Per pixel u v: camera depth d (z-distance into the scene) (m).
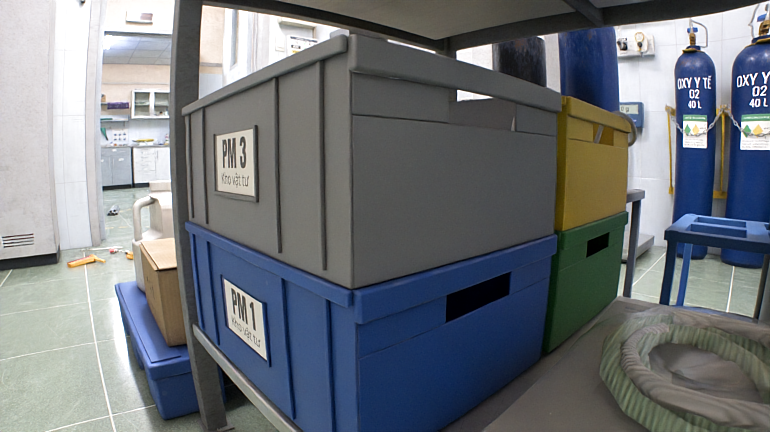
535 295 0.448
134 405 0.693
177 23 0.546
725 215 1.640
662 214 2.064
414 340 0.315
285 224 0.330
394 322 0.298
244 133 0.378
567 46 0.799
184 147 0.581
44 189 1.624
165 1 4.213
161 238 1.013
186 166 0.587
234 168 0.404
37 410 0.618
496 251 0.377
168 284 0.699
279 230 0.336
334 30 3.122
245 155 0.379
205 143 0.479
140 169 7.682
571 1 0.563
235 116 0.396
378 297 0.276
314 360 0.320
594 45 0.756
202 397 0.632
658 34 1.925
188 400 0.687
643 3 0.582
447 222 0.326
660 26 1.905
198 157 0.507
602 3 0.565
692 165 1.695
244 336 0.434
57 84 1.894
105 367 0.824
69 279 1.481
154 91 7.867
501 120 0.498
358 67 0.246
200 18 0.566
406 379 0.314
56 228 1.838
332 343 0.296
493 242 0.373
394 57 0.264
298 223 0.313
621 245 0.668
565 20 0.709
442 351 0.341
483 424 0.367
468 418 0.380
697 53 1.613
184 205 0.591
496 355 0.405
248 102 0.369
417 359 0.320
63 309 1.147
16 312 1.075
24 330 0.952
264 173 0.352
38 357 0.815
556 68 2.066
